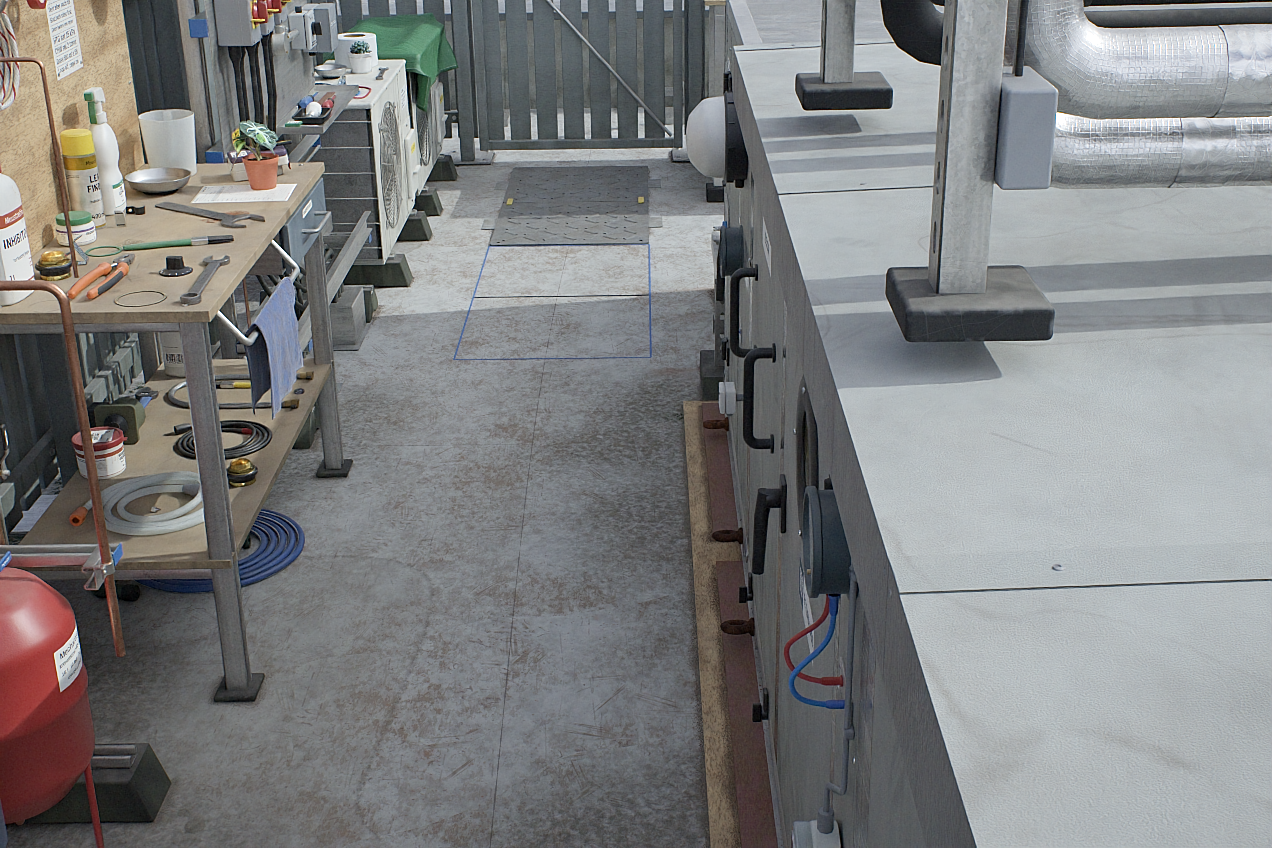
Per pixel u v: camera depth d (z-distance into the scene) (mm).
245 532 3130
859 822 1577
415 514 3868
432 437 4303
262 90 4353
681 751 2936
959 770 809
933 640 925
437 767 2903
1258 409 1209
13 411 3616
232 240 3208
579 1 6915
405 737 2993
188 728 3035
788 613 2369
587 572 3580
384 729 3019
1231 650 900
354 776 2882
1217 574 977
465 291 5467
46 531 3145
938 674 892
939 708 861
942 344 1372
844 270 1577
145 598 3507
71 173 3257
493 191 6706
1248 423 1186
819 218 1754
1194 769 800
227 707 3099
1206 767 801
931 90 2348
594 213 6334
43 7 3072
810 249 1649
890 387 1288
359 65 5676
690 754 2926
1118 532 1037
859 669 1560
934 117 2182
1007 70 1304
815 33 3432
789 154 2033
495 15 6942
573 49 6994
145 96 4589
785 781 2465
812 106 2118
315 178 3731
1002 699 866
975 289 1313
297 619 3409
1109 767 805
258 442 3523
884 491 1111
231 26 3892
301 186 3621
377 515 3867
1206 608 943
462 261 5790
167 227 3321
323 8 4814
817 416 1444
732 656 3189
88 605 3483
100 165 3367
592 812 2772
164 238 3246
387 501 3939
